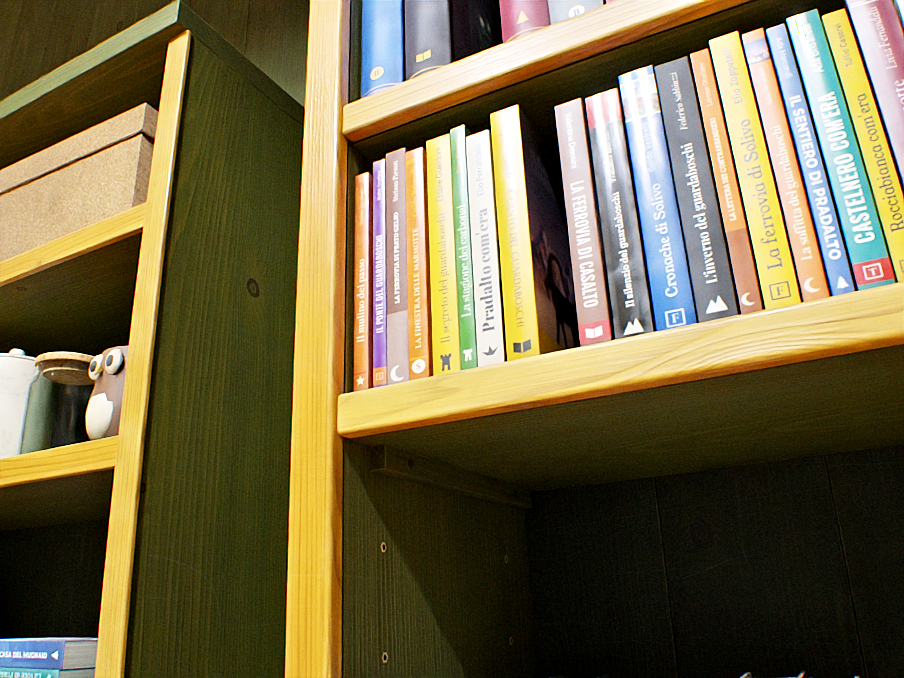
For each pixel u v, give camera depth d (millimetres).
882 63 361
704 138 394
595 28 431
